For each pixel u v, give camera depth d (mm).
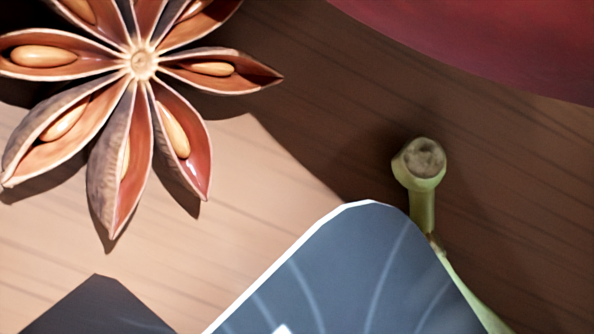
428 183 174
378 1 126
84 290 86
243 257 168
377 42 173
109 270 159
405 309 172
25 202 152
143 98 149
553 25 116
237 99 164
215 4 154
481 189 185
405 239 170
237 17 162
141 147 151
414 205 176
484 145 185
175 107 153
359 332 170
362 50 172
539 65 123
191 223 163
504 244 189
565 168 193
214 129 163
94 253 158
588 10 112
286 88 167
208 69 155
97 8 147
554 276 195
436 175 174
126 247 160
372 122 175
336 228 165
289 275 163
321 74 170
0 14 147
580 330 199
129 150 151
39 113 145
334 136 172
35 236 153
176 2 150
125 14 148
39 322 70
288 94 168
